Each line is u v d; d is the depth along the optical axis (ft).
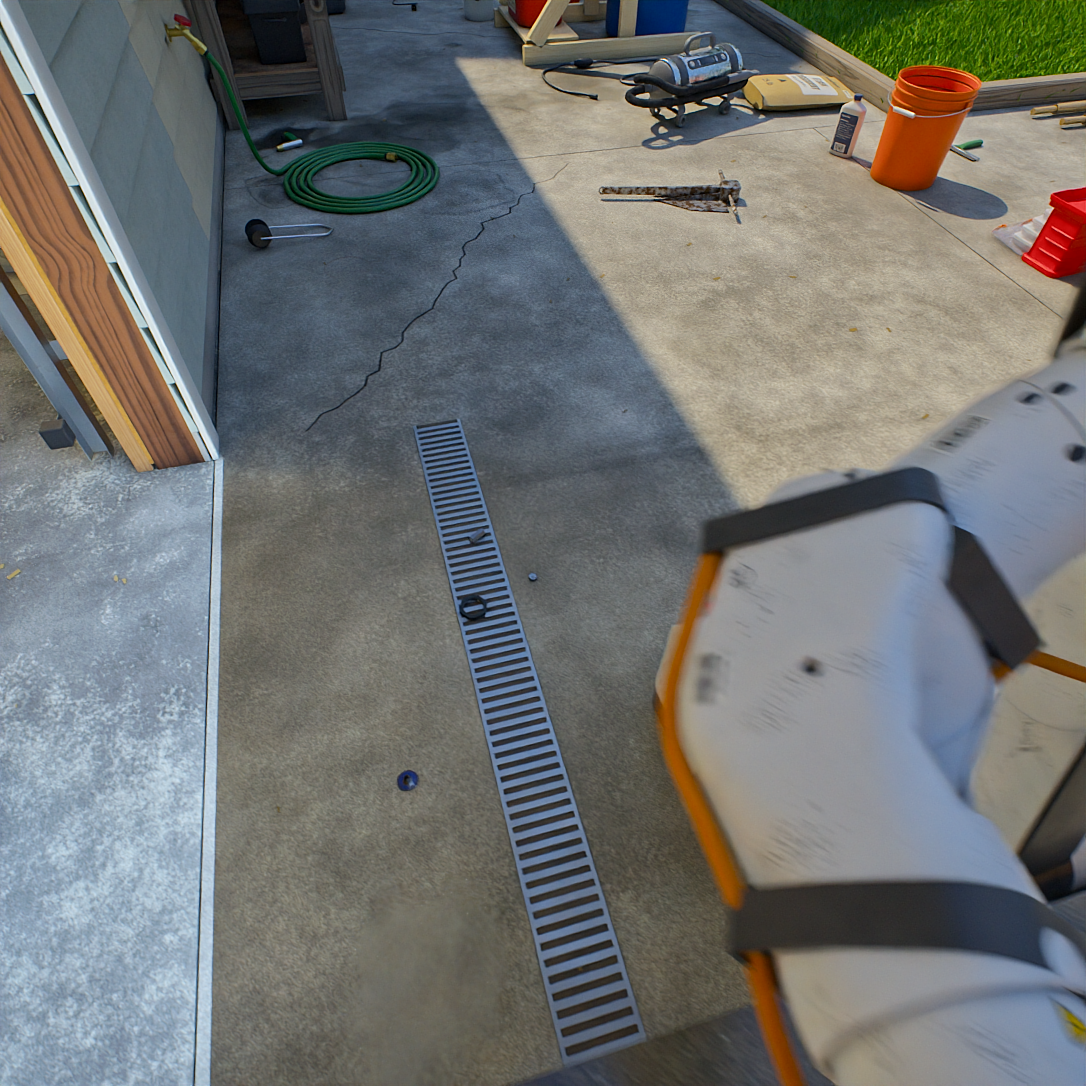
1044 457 0.955
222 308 7.611
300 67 10.391
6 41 3.754
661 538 5.589
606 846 4.090
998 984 0.607
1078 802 2.511
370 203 9.057
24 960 3.698
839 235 8.767
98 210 4.437
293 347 7.171
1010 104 11.543
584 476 6.025
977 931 0.628
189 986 3.630
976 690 1.008
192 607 5.129
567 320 7.524
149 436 5.761
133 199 5.494
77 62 4.824
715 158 10.196
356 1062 3.435
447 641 4.965
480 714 4.612
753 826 0.801
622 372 6.954
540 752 4.440
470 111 11.256
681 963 3.716
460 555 5.458
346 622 5.058
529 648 4.934
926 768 0.749
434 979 3.659
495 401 6.652
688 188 9.248
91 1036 3.492
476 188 9.510
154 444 5.830
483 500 5.821
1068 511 0.955
